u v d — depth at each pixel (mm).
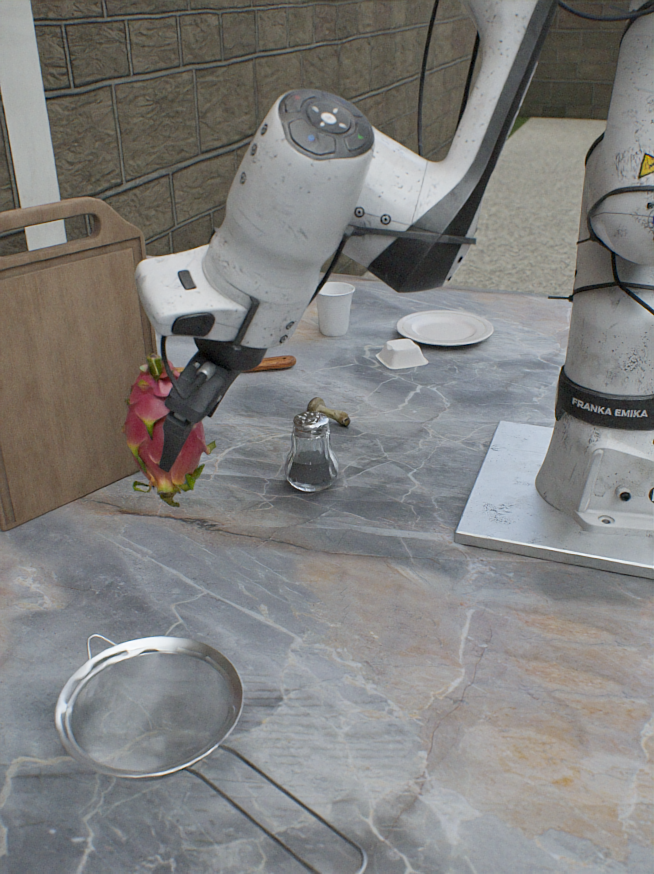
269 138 580
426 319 1488
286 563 889
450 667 754
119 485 1029
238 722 699
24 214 845
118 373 987
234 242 629
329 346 1414
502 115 651
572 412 907
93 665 693
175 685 737
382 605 829
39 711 711
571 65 9619
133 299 971
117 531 943
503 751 671
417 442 1119
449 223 658
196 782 647
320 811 624
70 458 975
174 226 2736
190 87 2701
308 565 886
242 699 661
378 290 1666
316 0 3540
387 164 663
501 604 829
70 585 859
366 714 706
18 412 908
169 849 598
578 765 659
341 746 677
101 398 981
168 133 2620
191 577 870
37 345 900
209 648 709
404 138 5084
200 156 2826
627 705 713
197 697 706
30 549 914
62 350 924
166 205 2671
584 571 874
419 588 851
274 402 1228
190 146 2755
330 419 1179
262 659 764
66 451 968
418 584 857
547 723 696
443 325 1475
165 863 588
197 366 699
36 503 960
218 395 702
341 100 605
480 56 6783
